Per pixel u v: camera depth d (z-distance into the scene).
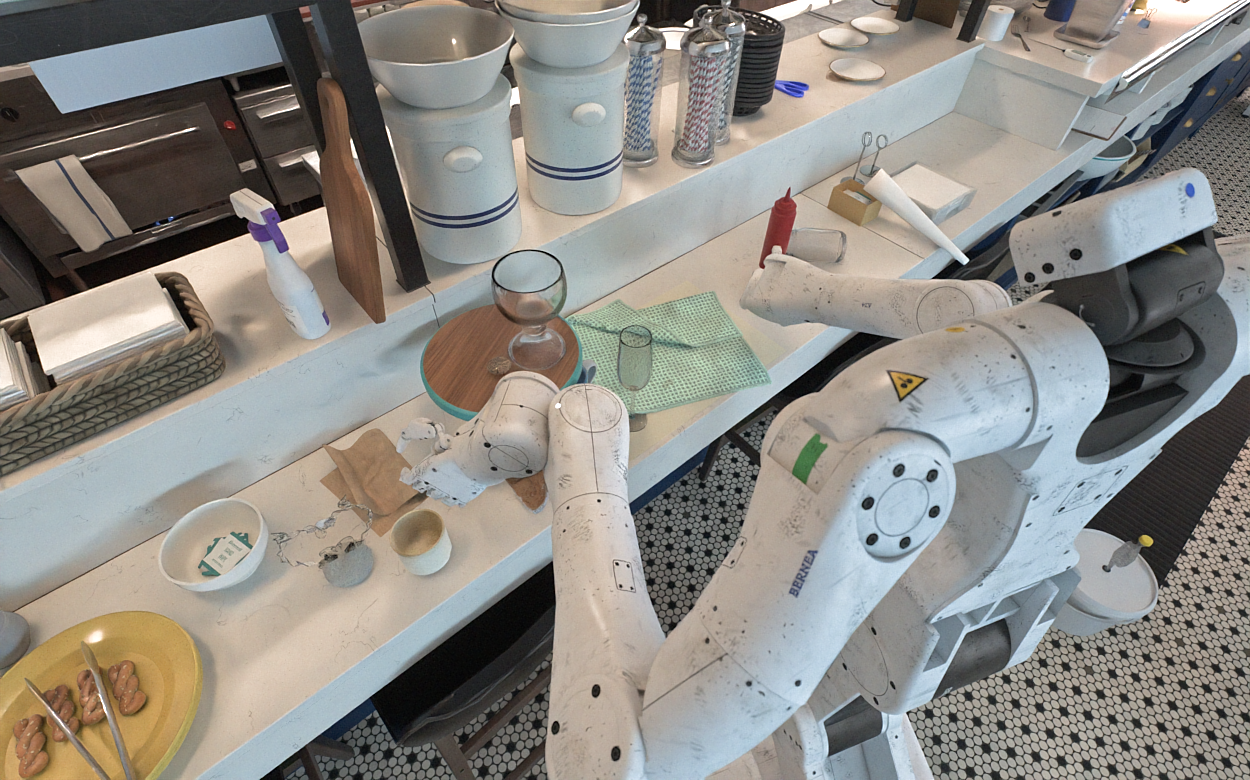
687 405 1.159
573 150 1.083
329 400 1.029
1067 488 0.504
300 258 1.080
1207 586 1.910
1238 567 1.955
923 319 0.778
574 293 1.290
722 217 1.494
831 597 0.378
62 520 0.845
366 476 1.033
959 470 0.572
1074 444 0.452
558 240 1.144
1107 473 0.513
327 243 1.111
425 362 1.004
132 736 0.757
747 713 0.379
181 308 0.941
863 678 0.761
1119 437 0.493
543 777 1.534
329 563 0.896
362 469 1.044
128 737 0.756
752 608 0.385
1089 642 1.787
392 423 1.116
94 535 0.890
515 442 0.603
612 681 0.432
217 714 0.794
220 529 0.934
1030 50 1.845
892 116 1.773
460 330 1.056
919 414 0.388
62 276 2.785
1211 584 1.915
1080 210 0.409
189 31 0.844
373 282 0.910
